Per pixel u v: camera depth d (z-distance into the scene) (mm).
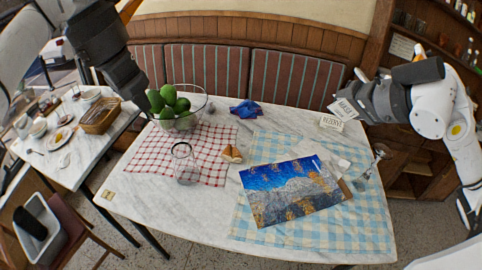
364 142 782
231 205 557
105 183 575
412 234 1113
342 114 469
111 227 1151
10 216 666
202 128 803
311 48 1183
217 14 1143
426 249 984
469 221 169
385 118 310
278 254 451
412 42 900
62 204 764
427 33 812
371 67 976
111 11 203
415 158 1156
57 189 1172
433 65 170
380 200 561
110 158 1625
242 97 1430
